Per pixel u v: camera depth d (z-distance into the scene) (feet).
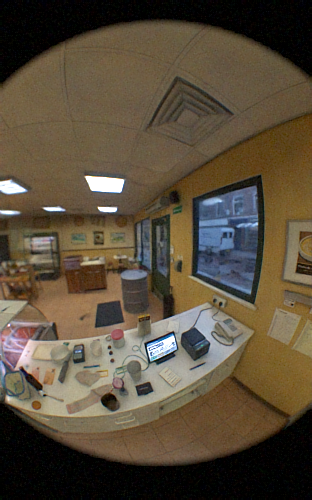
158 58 0.642
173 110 1.936
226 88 1.093
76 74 0.638
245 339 2.314
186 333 2.466
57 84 0.666
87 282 10.078
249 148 2.460
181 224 6.059
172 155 3.781
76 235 14.569
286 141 1.494
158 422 1.378
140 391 1.283
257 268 2.755
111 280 13.350
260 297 2.547
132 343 2.536
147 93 1.431
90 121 1.959
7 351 1.155
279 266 2.155
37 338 2.468
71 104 1.294
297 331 1.445
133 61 0.672
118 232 17.195
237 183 3.142
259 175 2.463
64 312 6.652
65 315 6.369
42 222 12.278
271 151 1.936
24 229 11.090
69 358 1.719
